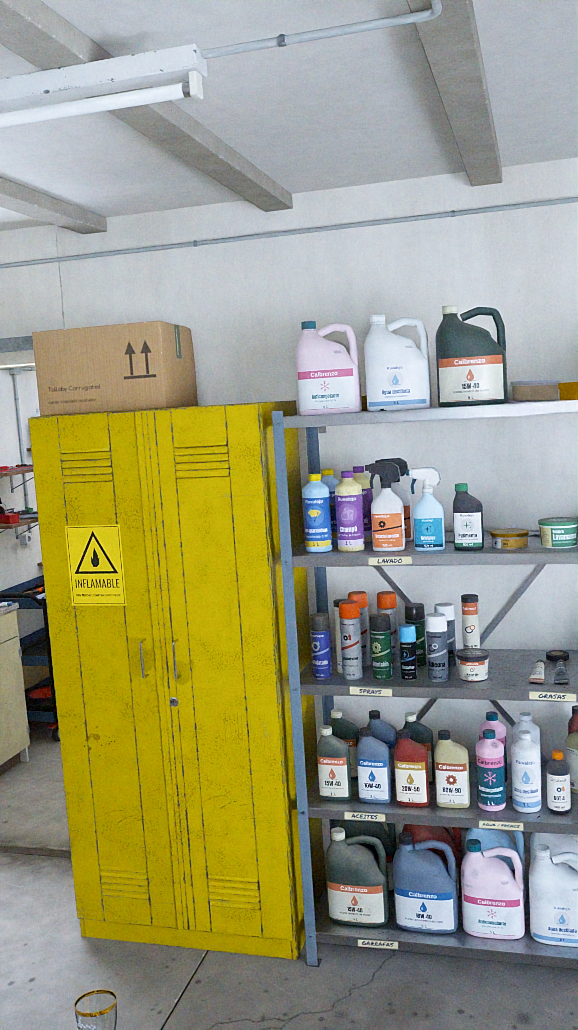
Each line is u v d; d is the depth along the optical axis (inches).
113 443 115.16
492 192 115.67
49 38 62.55
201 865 120.17
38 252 133.48
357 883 117.06
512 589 121.88
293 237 123.20
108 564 117.69
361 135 97.24
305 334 110.94
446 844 115.42
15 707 189.27
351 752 121.58
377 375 108.24
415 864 114.91
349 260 121.63
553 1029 103.47
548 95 87.81
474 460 120.88
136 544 116.25
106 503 116.59
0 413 216.53
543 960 109.53
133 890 123.36
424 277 119.35
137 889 123.26
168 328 117.44
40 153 96.41
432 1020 106.22
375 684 111.06
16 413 223.12
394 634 117.15
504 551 105.24
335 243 121.82
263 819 116.82
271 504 113.37
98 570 118.20
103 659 119.84
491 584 122.54
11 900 138.62
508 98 87.95
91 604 119.16
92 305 132.36
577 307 114.86
